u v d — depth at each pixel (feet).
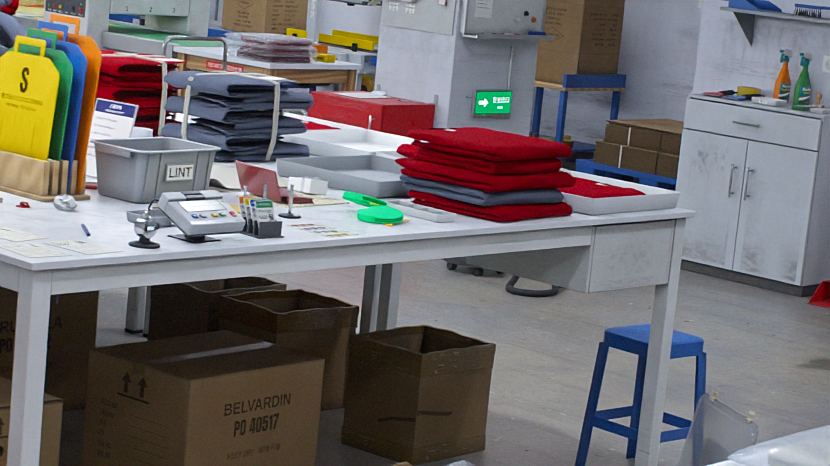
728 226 33.620
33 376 14.414
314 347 22.482
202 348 19.386
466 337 21.767
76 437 20.731
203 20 45.243
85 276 14.597
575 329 28.599
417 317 28.371
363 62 48.784
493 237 17.865
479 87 38.840
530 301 30.339
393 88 39.232
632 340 20.860
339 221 17.236
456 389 21.186
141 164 17.010
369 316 22.847
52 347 21.412
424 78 38.674
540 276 19.359
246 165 17.995
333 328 22.629
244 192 16.793
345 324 22.736
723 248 33.709
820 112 32.569
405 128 37.820
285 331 22.130
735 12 34.309
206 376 18.303
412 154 20.637
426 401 20.849
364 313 22.898
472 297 30.213
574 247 19.063
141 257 14.872
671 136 43.158
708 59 35.465
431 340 22.090
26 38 17.086
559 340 27.754
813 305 32.287
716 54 35.347
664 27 46.055
